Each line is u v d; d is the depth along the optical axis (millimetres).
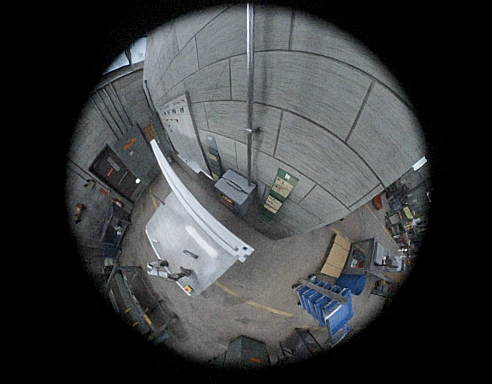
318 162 277
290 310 696
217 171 773
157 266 465
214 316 617
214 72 184
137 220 1567
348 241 1369
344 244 1248
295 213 586
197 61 132
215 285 1130
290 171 394
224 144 539
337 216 346
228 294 1033
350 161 179
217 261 781
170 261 683
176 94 369
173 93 368
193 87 282
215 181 910
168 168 367
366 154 119
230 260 797
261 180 574
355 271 696
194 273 667
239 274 1307
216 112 377
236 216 1898
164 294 655
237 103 289
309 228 596
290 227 783
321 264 1235
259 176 559
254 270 1355
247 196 610
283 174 430
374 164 106
